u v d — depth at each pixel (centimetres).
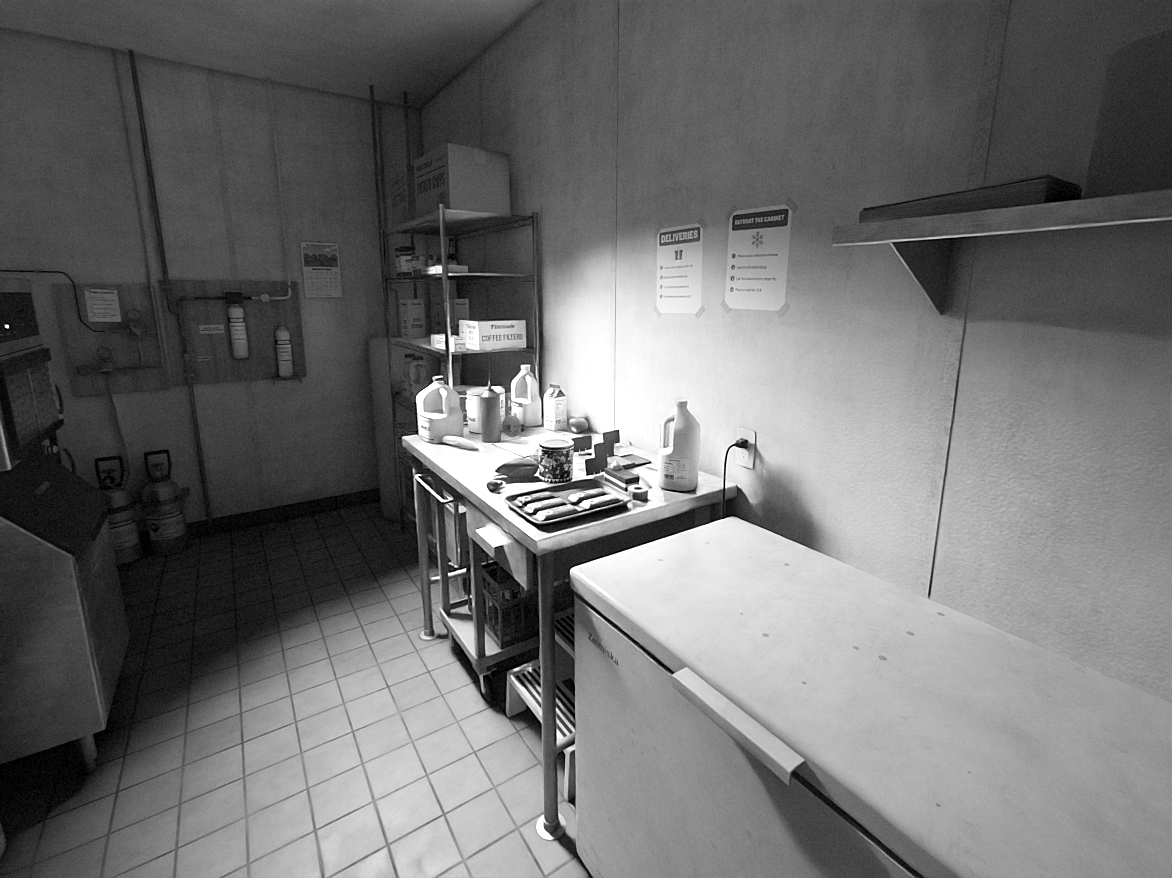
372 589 277.4
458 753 178.0
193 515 332.5
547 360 260.2
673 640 100.7
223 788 165.2
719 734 91.6
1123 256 92.9
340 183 349.0
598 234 215.9
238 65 298.0
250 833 151.6
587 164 216.9
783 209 145.9
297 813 157.2
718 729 91.7
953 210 91.0
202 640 235.3
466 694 204.7
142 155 293.4
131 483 313.0
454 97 319.3
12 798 161.6
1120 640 98.6
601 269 216.7
